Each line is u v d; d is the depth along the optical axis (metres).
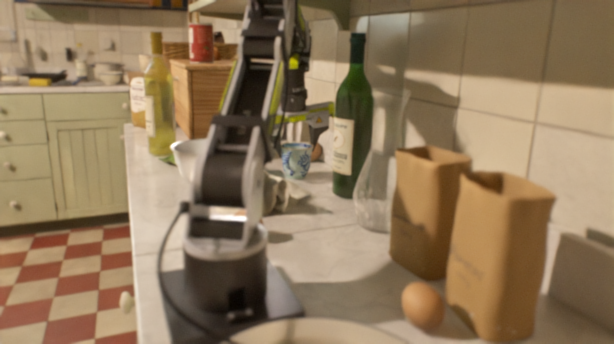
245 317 0.453
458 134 0.716
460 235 0.482
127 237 2.772
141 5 2.960
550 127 0.562
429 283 0.566
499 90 0.631
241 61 0.616
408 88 0.832
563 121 0.543
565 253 0.519
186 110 1.272
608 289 0.475
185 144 1.006
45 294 2.129
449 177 0.539
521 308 0.445
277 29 0.635
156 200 0.837
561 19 0.535
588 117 0.513
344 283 0.562
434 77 0.761
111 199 2.852
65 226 2.843
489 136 0.655
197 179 0.472
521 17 0.588
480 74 0.663
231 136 0.569
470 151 0.694
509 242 0.424
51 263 2.424
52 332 1.854
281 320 0.446
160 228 0.712
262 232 0.495
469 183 0.463
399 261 0.608
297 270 0.591
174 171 1.028
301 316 0.472
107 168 2.798
